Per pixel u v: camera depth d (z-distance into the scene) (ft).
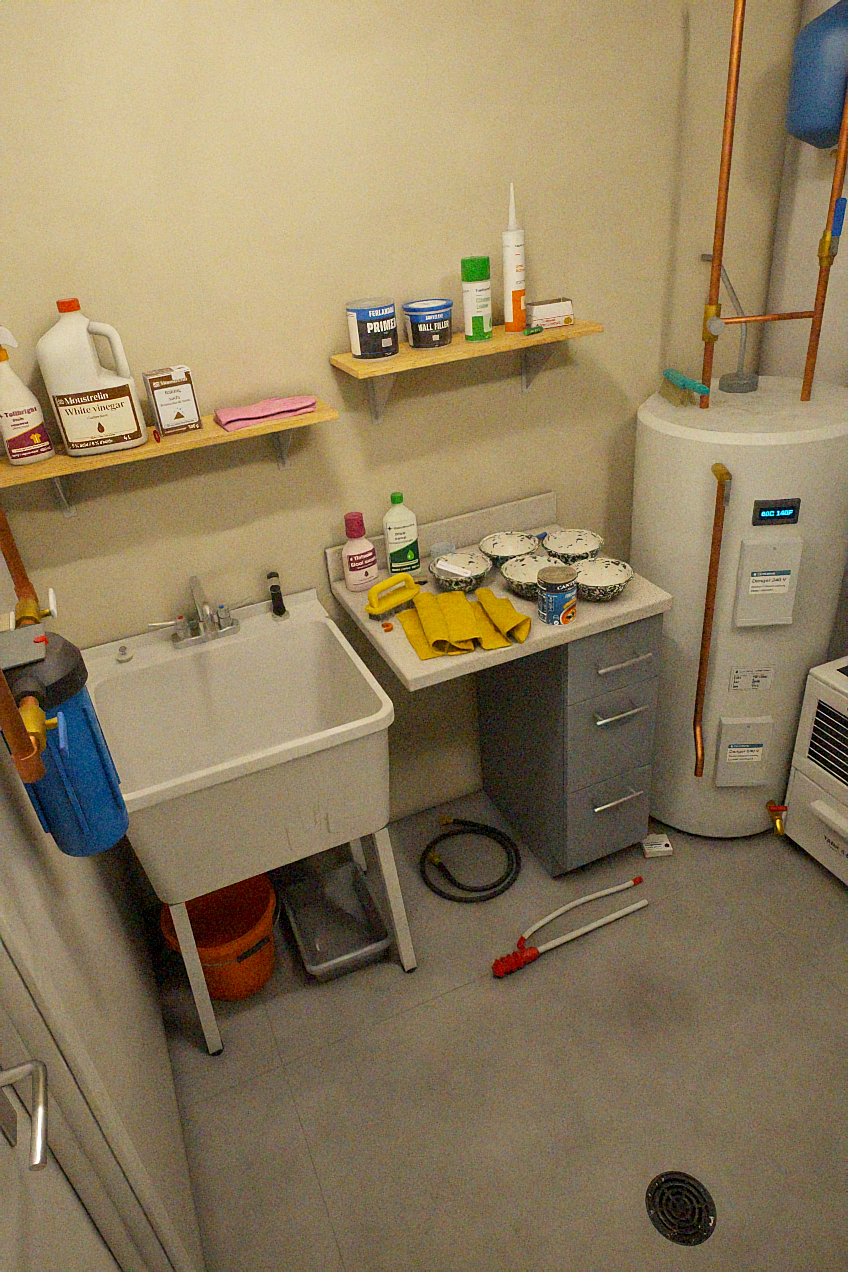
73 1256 3.362
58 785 3.617
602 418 7.481
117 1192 3.810
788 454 5.988
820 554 6.486
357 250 6.003
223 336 5.907
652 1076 6.123
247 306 5.880
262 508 6.599
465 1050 6.435
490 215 6.266
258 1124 6.087
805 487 6.128
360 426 6.613
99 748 3.690
